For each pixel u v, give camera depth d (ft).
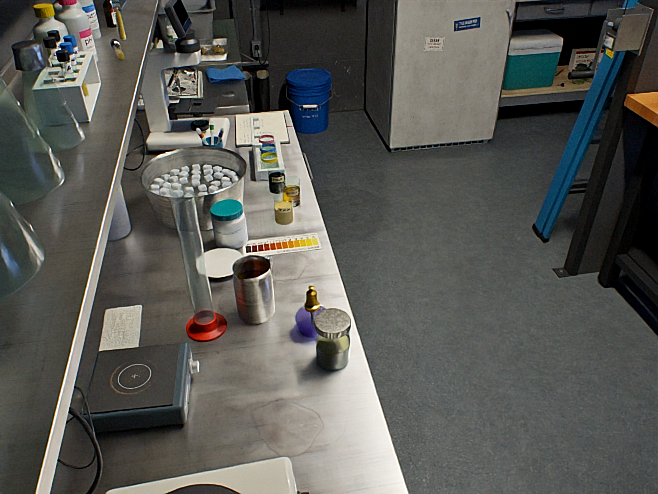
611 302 8.517
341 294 4.176
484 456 6.474
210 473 2.792
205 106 5.958
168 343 3.803
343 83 13.954
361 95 14.212
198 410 3.361
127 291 4.238
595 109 8.200
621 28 6.715
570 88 13.220
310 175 6.217
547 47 12.719
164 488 2.731
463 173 11.730
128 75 3.655
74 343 1.754
